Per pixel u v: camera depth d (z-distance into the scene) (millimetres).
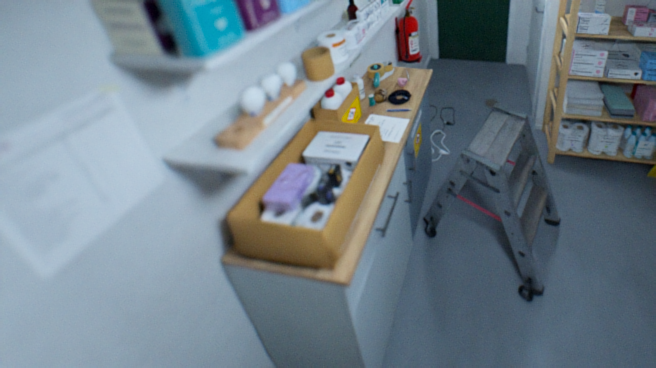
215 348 901
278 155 1021
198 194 824
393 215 1279
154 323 729
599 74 1916
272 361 1154
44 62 529
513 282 1550
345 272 856
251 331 1040
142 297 701
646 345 1331
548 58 2308
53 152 545
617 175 2146
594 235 1765
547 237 1755
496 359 1291
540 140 2458
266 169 968
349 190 929
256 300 958
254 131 779
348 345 993
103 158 616
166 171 739
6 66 488
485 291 1515
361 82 1565
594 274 1582
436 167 2213
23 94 507
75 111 571
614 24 1950
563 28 1999
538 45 2619
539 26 2615
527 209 1627
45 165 536
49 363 554
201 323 852
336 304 894
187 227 798
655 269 1603
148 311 715
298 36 1213
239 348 992
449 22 3506
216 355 906
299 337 1023
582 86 2110
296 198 927
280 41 1112
